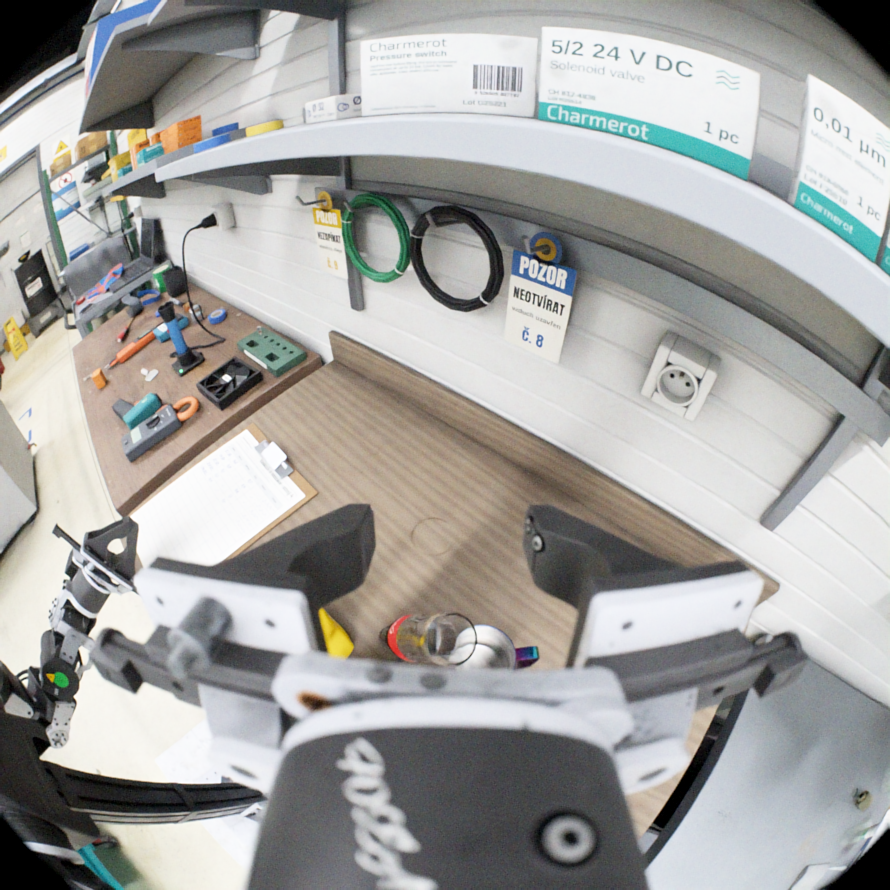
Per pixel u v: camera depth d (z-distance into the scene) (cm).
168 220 110.4
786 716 35.6
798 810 21.1
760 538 41.5
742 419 36.0
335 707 5.0
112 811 16.0
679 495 48.1
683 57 9.3
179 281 115.0
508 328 46.7
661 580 7.2
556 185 34.4
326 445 67.3
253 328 97.3
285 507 58.3
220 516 56.7
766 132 16.6
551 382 52.2
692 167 8.2
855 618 32.2
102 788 18.2
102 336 104.7
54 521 146.4
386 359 71.6
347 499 60.2
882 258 8.3
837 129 5.1
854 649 33.4
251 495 59.5
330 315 77.0
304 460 65.1
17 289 296.6
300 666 5.0
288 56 37.3
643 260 32.4
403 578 52.0
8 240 230.1
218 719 5.5
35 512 147.9
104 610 120.9
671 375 36.7
